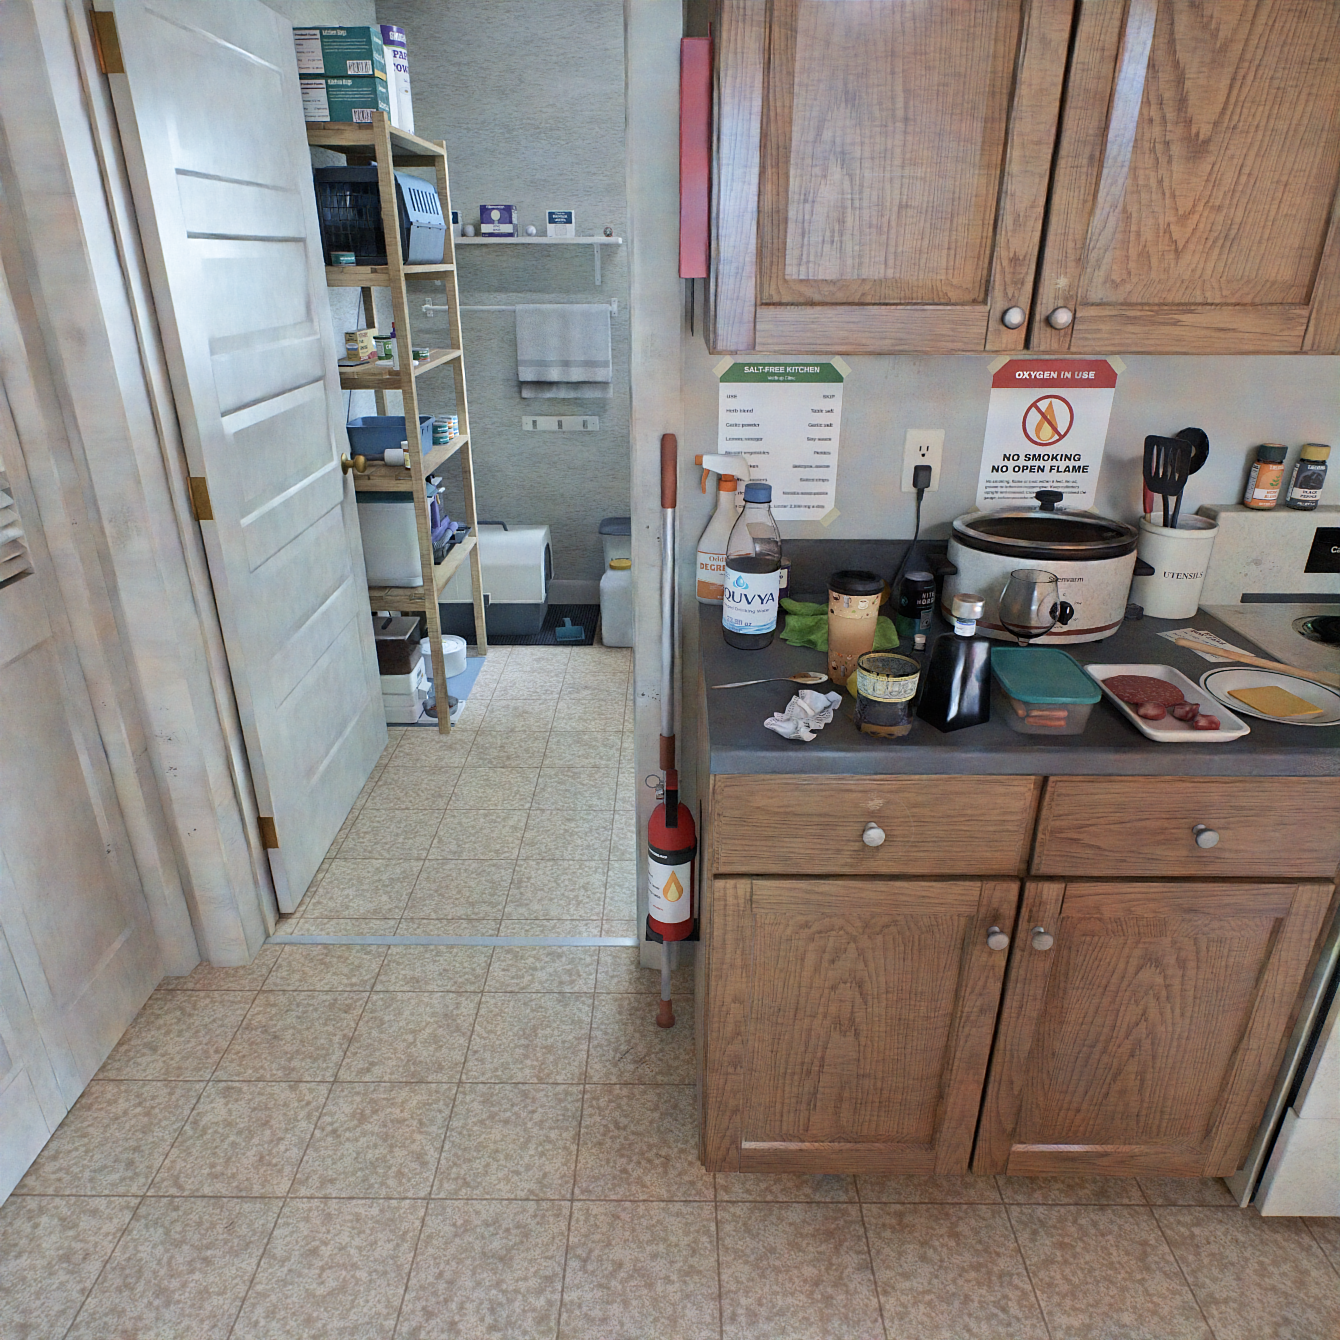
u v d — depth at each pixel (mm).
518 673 3664
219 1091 1835
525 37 3501
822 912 1333
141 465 1710
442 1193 1636
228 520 1963
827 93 1186
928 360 1620
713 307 1307
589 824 2694
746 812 1267
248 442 2066
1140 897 1317
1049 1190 1641
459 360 3362
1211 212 1237
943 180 1225
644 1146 1722
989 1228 1577
